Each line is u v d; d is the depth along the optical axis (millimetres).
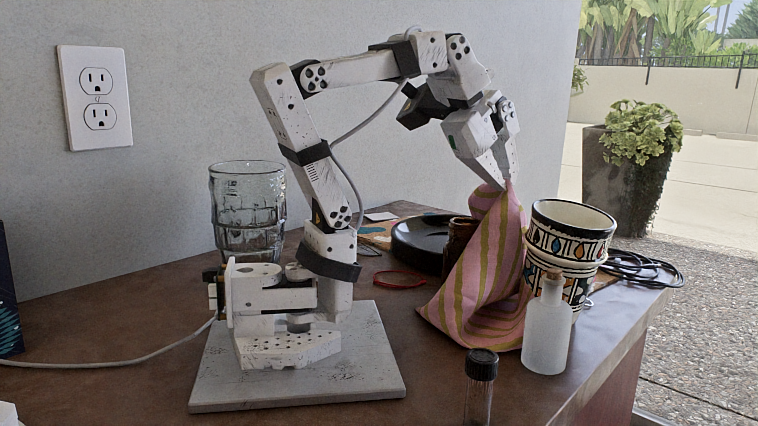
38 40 541
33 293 585
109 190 626
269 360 444
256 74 419
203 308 574
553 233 515
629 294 646
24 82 539
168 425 388
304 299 463
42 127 560
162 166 670
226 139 734
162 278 649
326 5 822
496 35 1230
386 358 468
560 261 516
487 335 530
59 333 513
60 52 554
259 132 774
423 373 465
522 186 1504
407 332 536
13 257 563
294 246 779
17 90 536
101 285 624
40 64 547
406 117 550
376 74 430
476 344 512
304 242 479
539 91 1465
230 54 712
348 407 415
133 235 659
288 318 477
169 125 666
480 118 492
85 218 611
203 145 708
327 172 433
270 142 793
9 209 552
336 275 458
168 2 635
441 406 420
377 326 526
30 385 430
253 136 767
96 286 621
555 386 452
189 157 696
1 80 524
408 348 506
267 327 468
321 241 449
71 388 428
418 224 825
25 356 472
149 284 631
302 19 792
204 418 397
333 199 441
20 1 523
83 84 576
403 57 433
